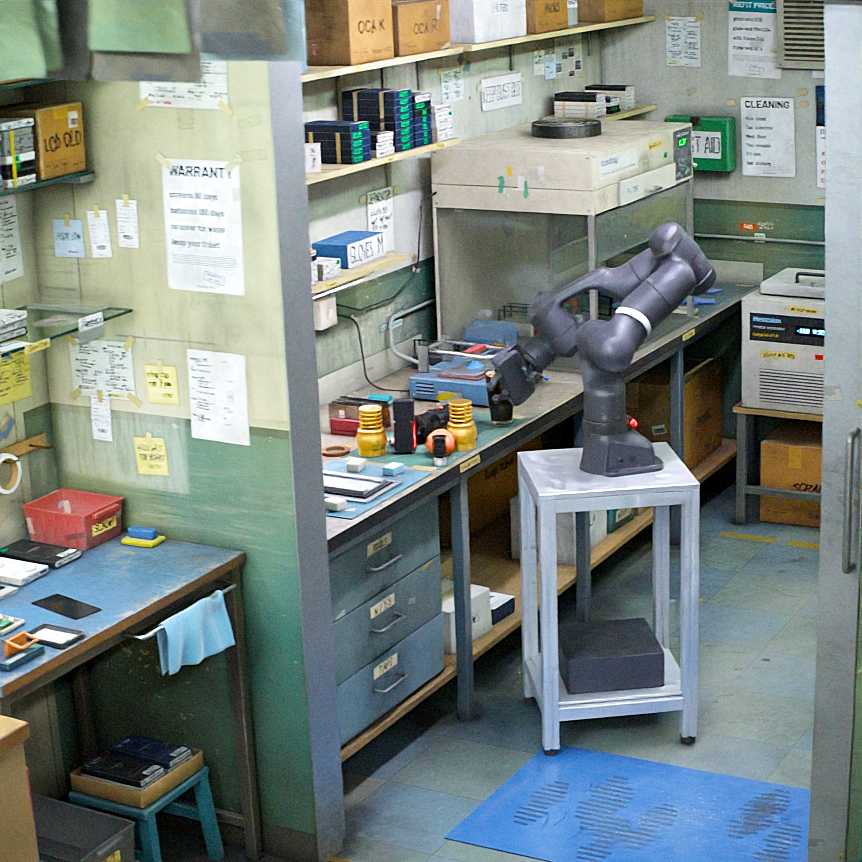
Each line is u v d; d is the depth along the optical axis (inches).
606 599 238.27
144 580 161.04
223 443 165.70
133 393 169.27
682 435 252.78
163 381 167.13
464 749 197.80
